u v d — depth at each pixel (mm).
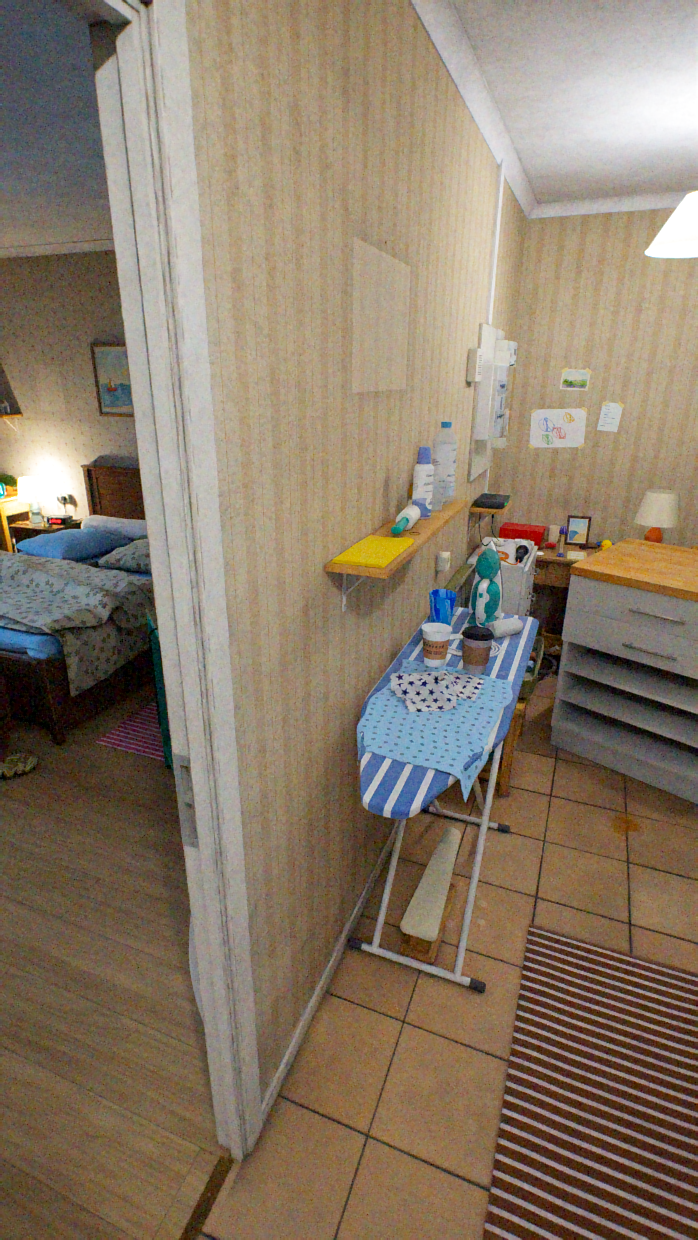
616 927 2037
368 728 1514
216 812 1074
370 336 1427
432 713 1585
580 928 2032
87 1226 1317
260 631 1132
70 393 4708
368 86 1224
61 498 5013
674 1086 1578
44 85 1895
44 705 2948
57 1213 1337
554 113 2073
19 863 2283
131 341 808
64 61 1747
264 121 911
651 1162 1425
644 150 2410
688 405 3270
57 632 2952
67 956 1922
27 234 3988
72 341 4542
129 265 773
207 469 883
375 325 1447
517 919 2064
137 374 822
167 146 718
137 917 2061
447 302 2015
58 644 2947
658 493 3416
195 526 885
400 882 2210
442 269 1905
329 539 1374
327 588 1405
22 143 2383
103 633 3146
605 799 2649
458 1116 1516
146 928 2021
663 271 3113
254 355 978
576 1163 1423
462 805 2606
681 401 3275
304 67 993
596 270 3215
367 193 1295
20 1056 1642
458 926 2036
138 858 2310
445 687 1653
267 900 1343
